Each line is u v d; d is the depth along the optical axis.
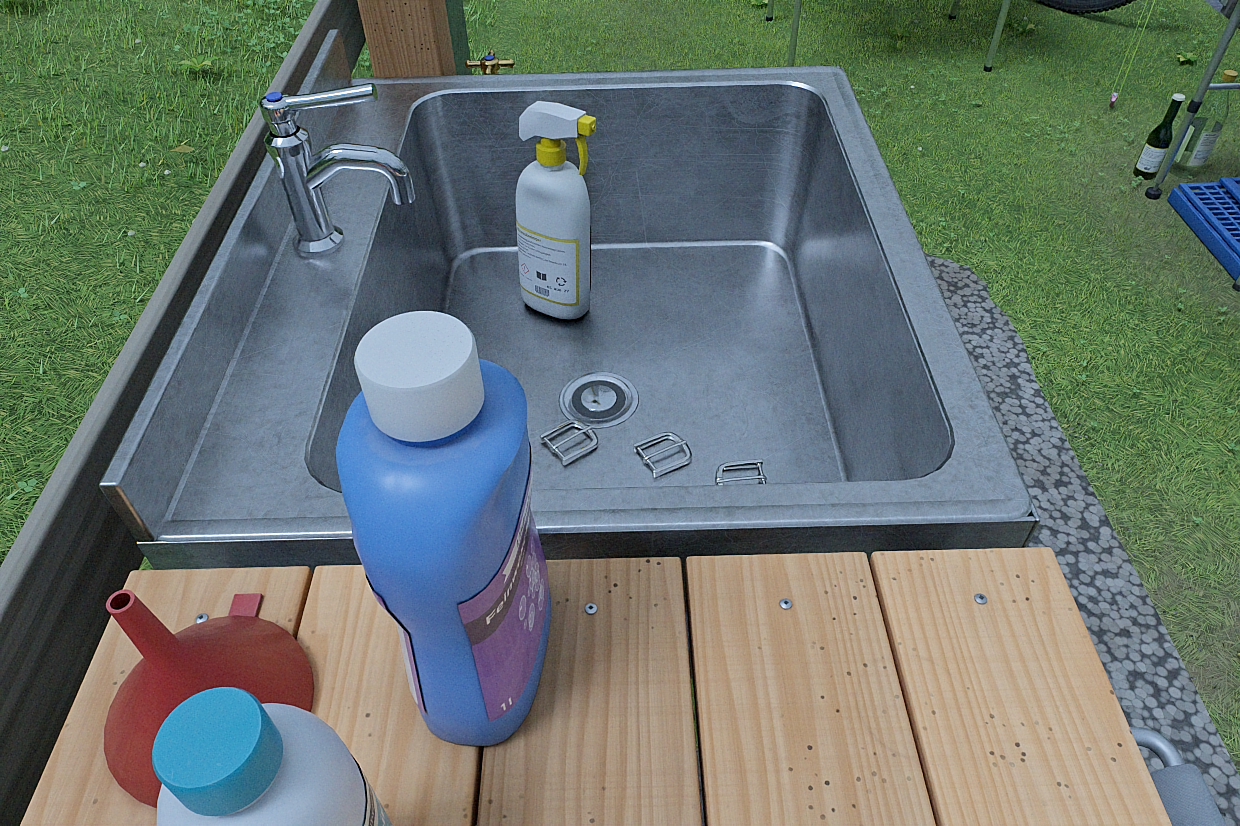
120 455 0.579
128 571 0.775
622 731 0.507
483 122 1.093
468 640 0.430
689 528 0.605
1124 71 2.945
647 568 0.584
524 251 1.061
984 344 2.011
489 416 0.387
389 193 0.920
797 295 1.130
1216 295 2.120
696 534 0.609
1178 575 1.576
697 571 0.582
